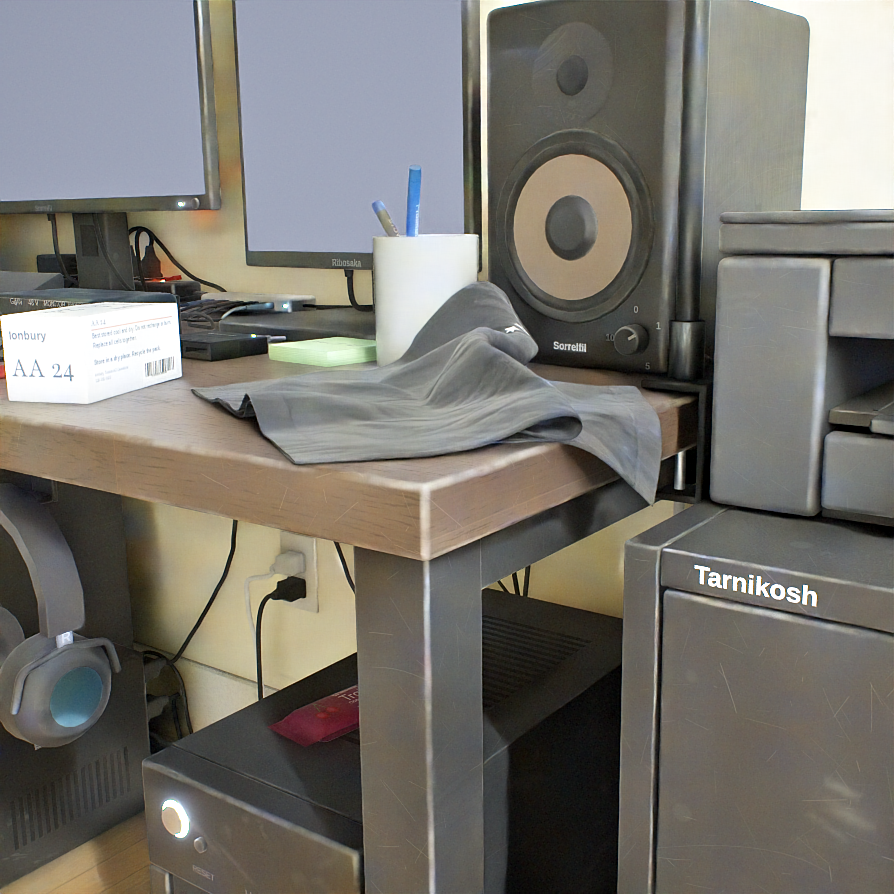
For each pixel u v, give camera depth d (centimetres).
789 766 55.7
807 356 59.7
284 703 87.7
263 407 59.7
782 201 87.1
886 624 51.4
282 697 88.8
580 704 89.1
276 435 56.9
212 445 56.3
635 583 59.1
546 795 86.1
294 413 59.7
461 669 57.6
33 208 135.8
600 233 78.5
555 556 130.8
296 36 104.9
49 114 130.4
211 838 75.4
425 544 48.0
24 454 65.4
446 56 92.8
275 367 85.3
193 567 172.4
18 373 70.3
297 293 148.4
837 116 102.8
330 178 105.0
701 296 79.0
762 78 81.8
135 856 148.5
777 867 57.1
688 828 59.9
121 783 154.5
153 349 76.6
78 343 68.7
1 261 188.9
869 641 52.0
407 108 96.8
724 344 62.4
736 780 57.6
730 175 80.0
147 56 118.4
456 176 94.3
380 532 49.3
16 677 74.8
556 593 131.7
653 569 58.3
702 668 57.6
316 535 51.9
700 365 71.4
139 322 74.8
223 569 168.1
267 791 74.3
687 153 68.9
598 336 80.2
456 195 94.6
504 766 80.2
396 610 55.7
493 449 54.4
